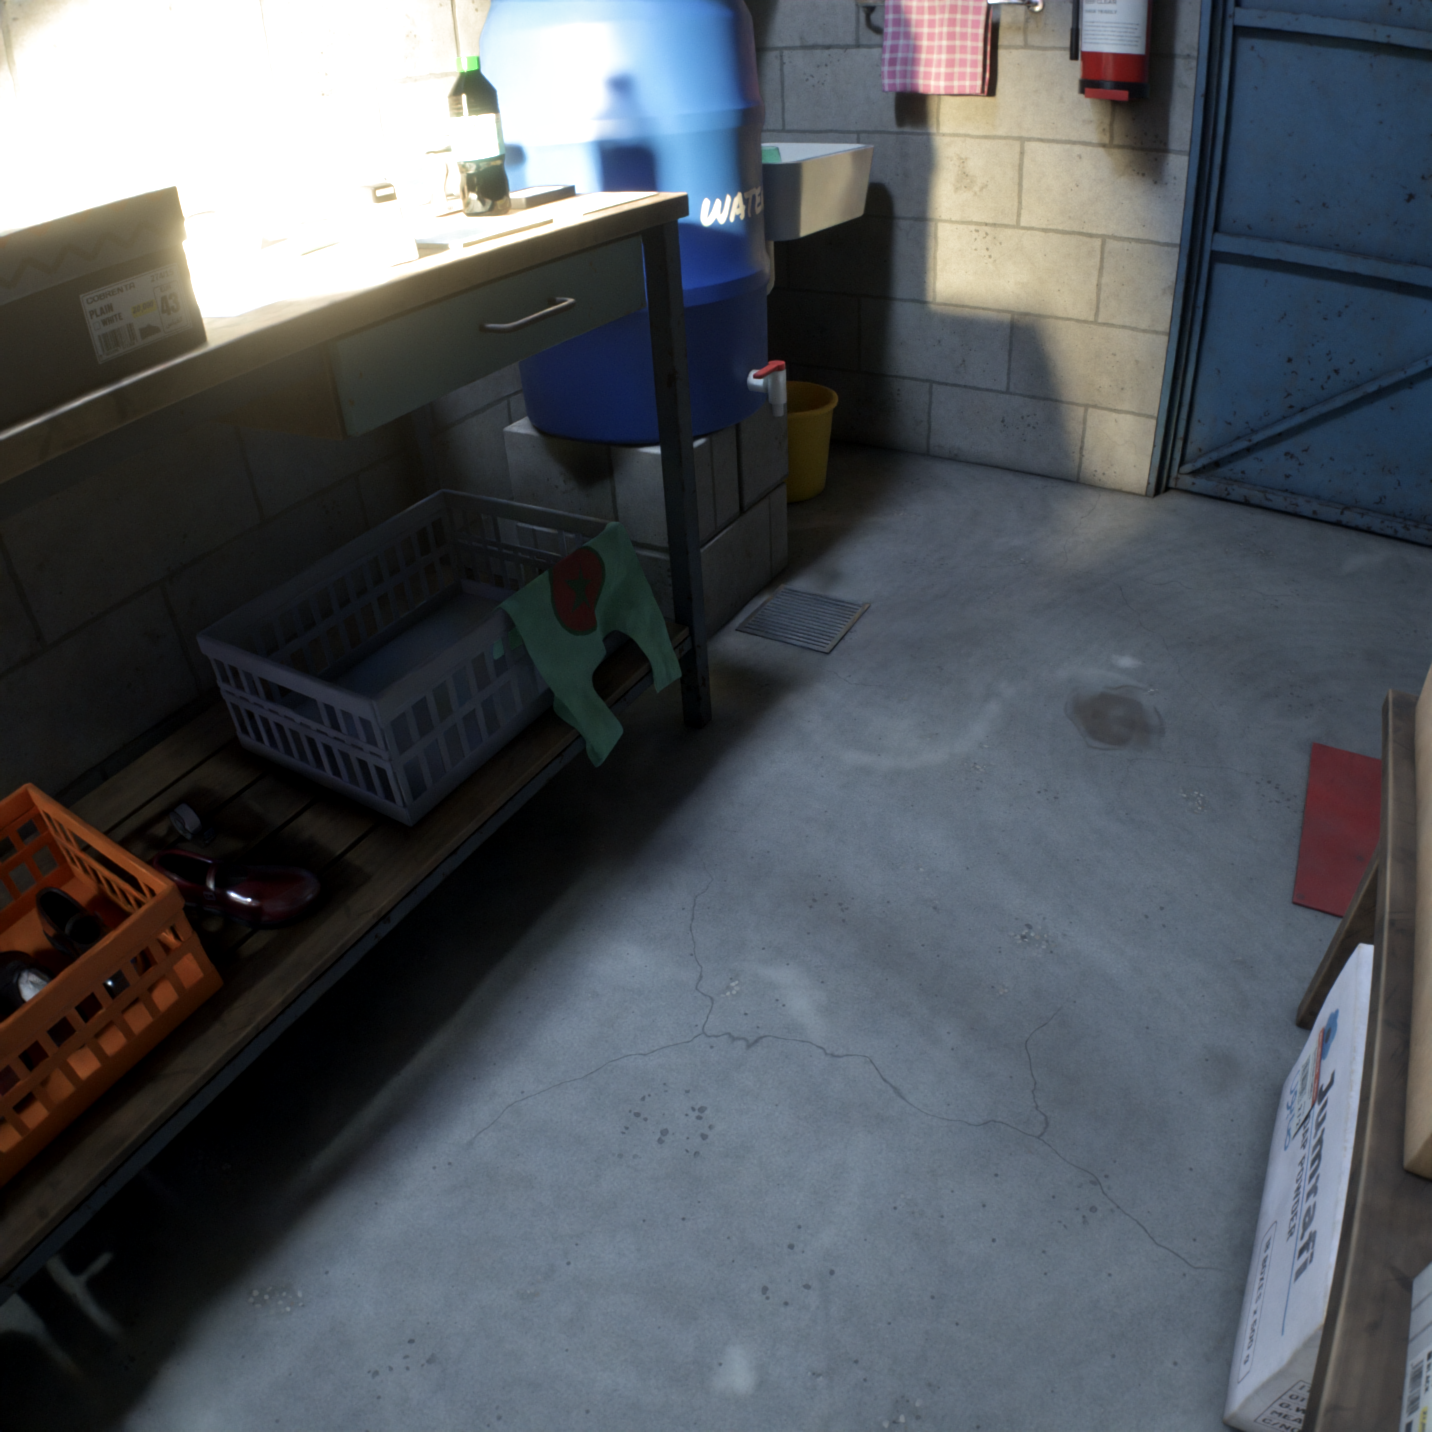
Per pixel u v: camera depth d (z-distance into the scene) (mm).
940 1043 1175
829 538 2284
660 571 1841
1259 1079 1081
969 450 2592
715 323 1642
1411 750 916
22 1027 813
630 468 1761
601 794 1596
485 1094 1151
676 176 1475
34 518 1195
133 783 1349
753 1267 960
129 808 1303
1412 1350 462
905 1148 1063
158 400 717
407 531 1577
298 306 837
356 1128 1113
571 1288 949
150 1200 1025
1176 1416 786
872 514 2377
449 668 1222
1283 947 1239
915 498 2442
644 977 1290
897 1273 943
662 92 1396
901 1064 1155
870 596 2058
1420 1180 557
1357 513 2189
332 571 1463
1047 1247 949
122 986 995
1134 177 2008
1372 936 1013
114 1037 970
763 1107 1120
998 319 2359
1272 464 2275
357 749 1207
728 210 1556
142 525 1346
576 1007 1254
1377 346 1995
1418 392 1994
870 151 2131
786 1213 1009
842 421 2742
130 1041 936
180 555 1417
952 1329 888
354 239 967
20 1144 832
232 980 1047
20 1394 817
